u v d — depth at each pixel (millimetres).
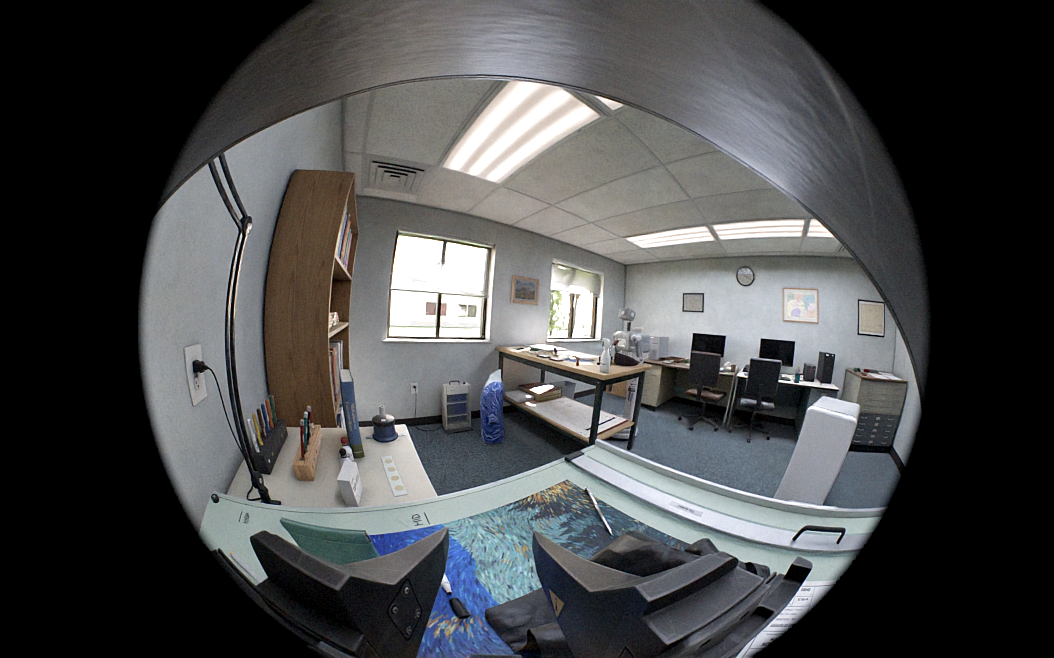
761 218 1579
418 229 2301
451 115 1024
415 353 2389
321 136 637
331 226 672
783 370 2207
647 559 165
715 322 3163
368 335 2078
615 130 1112
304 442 388
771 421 2245
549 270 3408
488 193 2107
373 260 2052
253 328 452
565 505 359
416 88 748
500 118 1081
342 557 125
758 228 1786
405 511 290
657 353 3505
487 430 2201
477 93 865
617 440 2386
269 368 541
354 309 1975
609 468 469
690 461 1810
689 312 3532
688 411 3155
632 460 507
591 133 1180
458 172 1691
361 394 2035
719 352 2939
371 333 2096
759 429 1970
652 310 4100
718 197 1545
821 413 729
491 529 289
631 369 1915
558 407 2566
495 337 2965
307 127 450
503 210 2511
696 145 1034
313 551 107
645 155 1299
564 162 1547
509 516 324
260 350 505
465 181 1863
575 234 3164
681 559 139
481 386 2883
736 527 208
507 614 130
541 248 3300
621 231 2848
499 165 1614
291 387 603
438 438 2208
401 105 852
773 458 1433
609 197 2019
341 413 919
